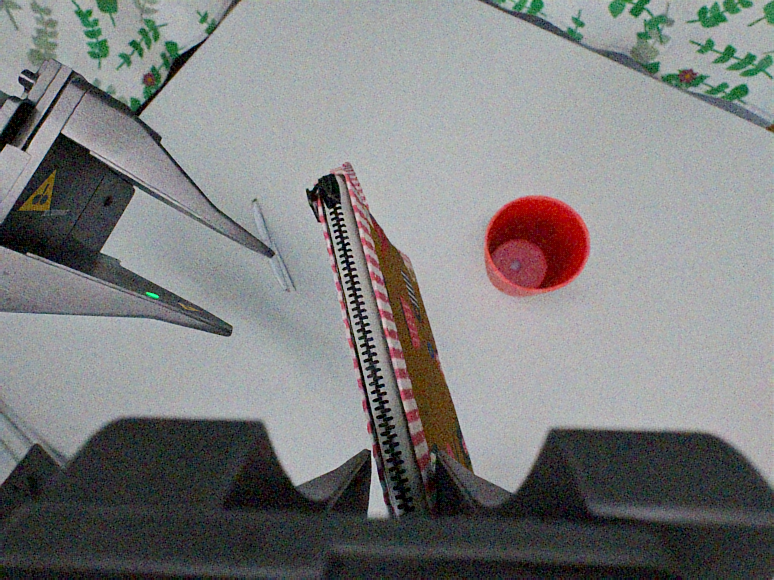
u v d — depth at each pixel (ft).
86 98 0.440
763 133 1.684
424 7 2.025
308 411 1.604
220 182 1.903
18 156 0.427
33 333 1.815
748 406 1.447
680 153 1.701
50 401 1.728
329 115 1.930
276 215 1.830
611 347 1.543
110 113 0.448
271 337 1.694
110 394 1.707
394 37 2.000
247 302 1.743
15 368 1.782
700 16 1.507
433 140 1.839
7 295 0.425
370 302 0.512
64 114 0.434
